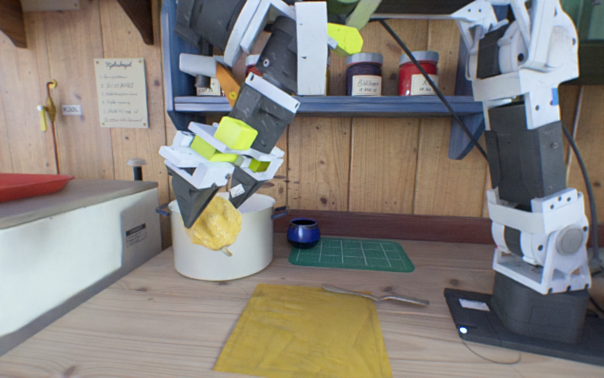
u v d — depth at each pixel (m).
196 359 0.345
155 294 0.486
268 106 0.268
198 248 0.518
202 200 0.266
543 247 0.355
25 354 0.349
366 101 0.588
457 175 0.747
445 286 0.528
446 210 0.765
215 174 0.249
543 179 0.332
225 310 0.444
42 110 0.809
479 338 0.379
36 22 0.821
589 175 0.709
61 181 0.555
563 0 0.427
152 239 0.724
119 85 0.812
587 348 0.359
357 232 0.783
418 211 0.774
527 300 0.375
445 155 0.743
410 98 0.577
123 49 0.801
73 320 0.415
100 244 0.560
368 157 0.767
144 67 0.802
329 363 0.340
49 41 0.823
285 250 0.687
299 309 0.448
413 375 0.327
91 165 0.871
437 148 0.742
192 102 0.633
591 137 0.695
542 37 0.294
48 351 0.354
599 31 0.382
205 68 0.279
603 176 0.706
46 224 0.453
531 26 0.293
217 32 0.251
